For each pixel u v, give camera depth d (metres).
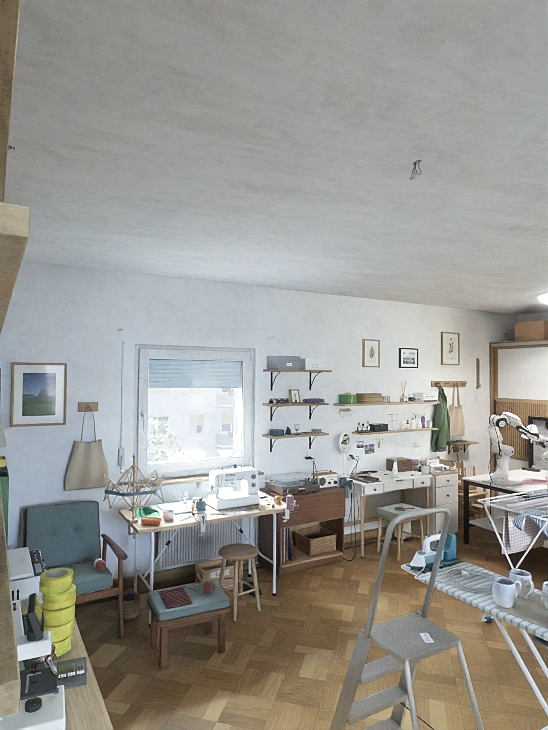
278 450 4.960
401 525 5.254
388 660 2.142
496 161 2.006
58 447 3.936
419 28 1.242
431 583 2.100
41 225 2.920
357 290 5.067
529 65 1.386
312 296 5.205
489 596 2.077
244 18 1.211
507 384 6.475
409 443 5.871
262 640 3.371
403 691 2.234
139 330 4.279
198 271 4.191
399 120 1.689
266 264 3.906
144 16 1.207
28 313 3.846
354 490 4.998
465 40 1.285
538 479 5.213
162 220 2.808
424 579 2.242
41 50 1.337
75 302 4.021
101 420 4.106
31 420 3.823
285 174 2.151
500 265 3.880
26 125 1.743
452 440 6.249
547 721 2.599
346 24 1.229
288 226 2.903
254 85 1.491
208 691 2.825
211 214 2.696
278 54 1.346
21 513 3.795
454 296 5.401
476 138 1.813
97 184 2.281
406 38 1.279
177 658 3.150
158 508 3.978
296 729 2.527
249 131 1.774
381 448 5.647
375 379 5.623
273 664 3.093
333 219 2.767
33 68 1.416
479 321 6.556
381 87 1.497
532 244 3.258
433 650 1.885
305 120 1.694
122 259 3.772
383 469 5.658
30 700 1.504
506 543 3.461
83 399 4.038
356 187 2.294
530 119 1.676
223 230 2.994
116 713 2.636
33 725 1.421
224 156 1.978
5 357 3.761
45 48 1.329
